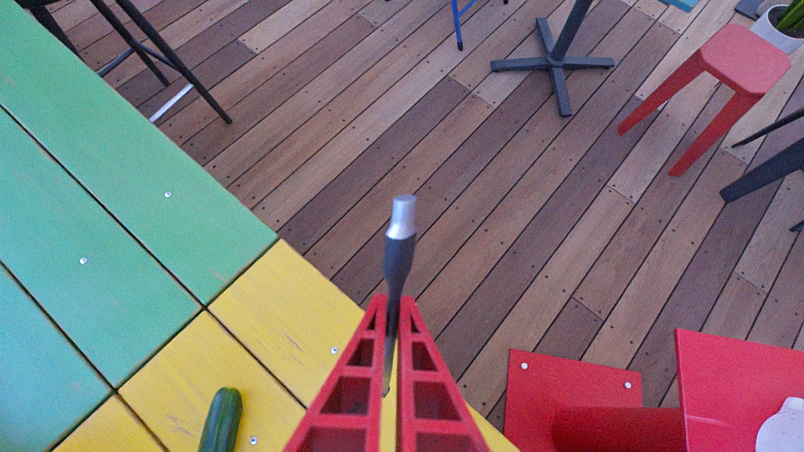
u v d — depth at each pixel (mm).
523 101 1904
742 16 2198
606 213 1703
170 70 1864
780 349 689
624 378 1443
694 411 644
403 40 2016
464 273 1571
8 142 619
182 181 610
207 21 1988
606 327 1521
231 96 1828
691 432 633
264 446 485
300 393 508
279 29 1993
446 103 1876
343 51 1961
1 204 582
